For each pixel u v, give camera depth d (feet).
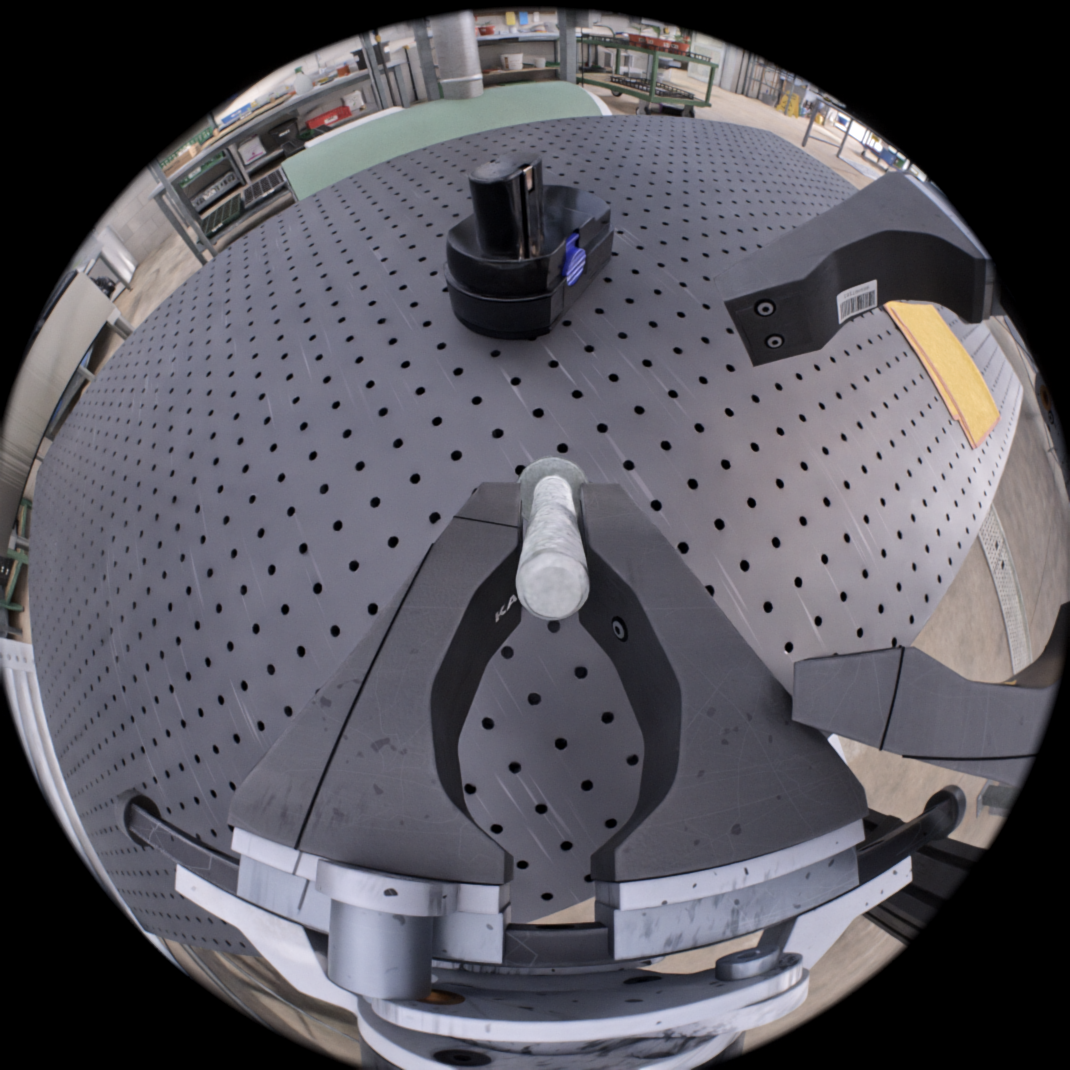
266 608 0.664
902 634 0.598
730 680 0.188
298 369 0.784
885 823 0.554
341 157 1.994
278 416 0.757
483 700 0.619
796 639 0.615
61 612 0.686
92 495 0.771
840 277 0.191
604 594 0.264
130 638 0.659
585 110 2.303
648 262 0.817
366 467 0.715
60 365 1.378
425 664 0.199
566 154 0.993
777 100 8.388
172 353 0.865
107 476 0.778
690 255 0.826
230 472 0.734
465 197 0.922
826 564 0.641
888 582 0.624
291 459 0.730
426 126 2.066
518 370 0.747
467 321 0.757
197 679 0.636
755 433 0.703
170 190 2.368
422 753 0.166
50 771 0.617
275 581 0.675
